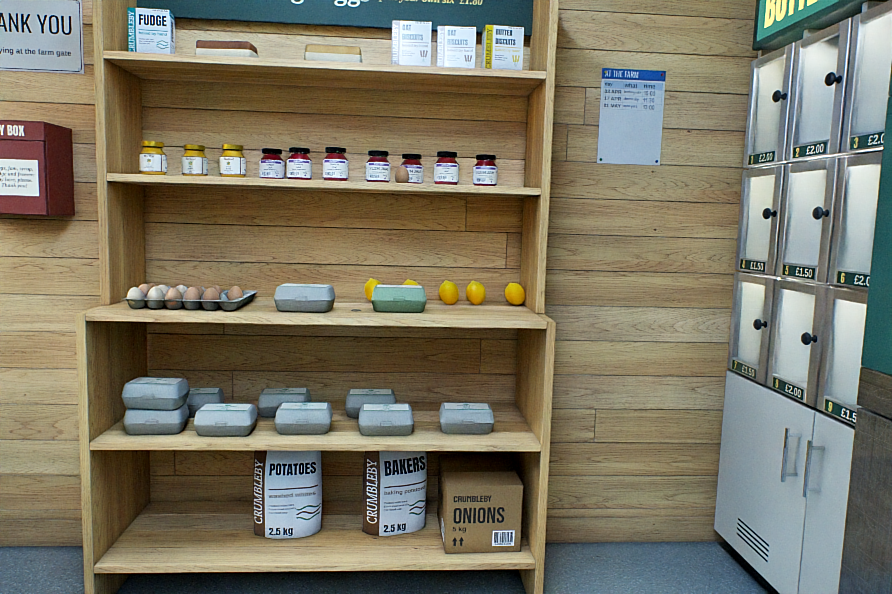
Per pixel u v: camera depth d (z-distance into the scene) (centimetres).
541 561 188.2
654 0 215.2
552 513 233.1
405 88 208.0
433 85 202.0
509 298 209.8
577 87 216.8
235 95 209.4
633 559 223.2
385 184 187.8
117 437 179.8
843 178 166.1
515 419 206.9
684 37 217.3
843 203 166.4
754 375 205.0
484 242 220.4
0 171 190.8
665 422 232.2
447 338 223.5
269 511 196.1
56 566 208.1
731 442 218.5
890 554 109.9
